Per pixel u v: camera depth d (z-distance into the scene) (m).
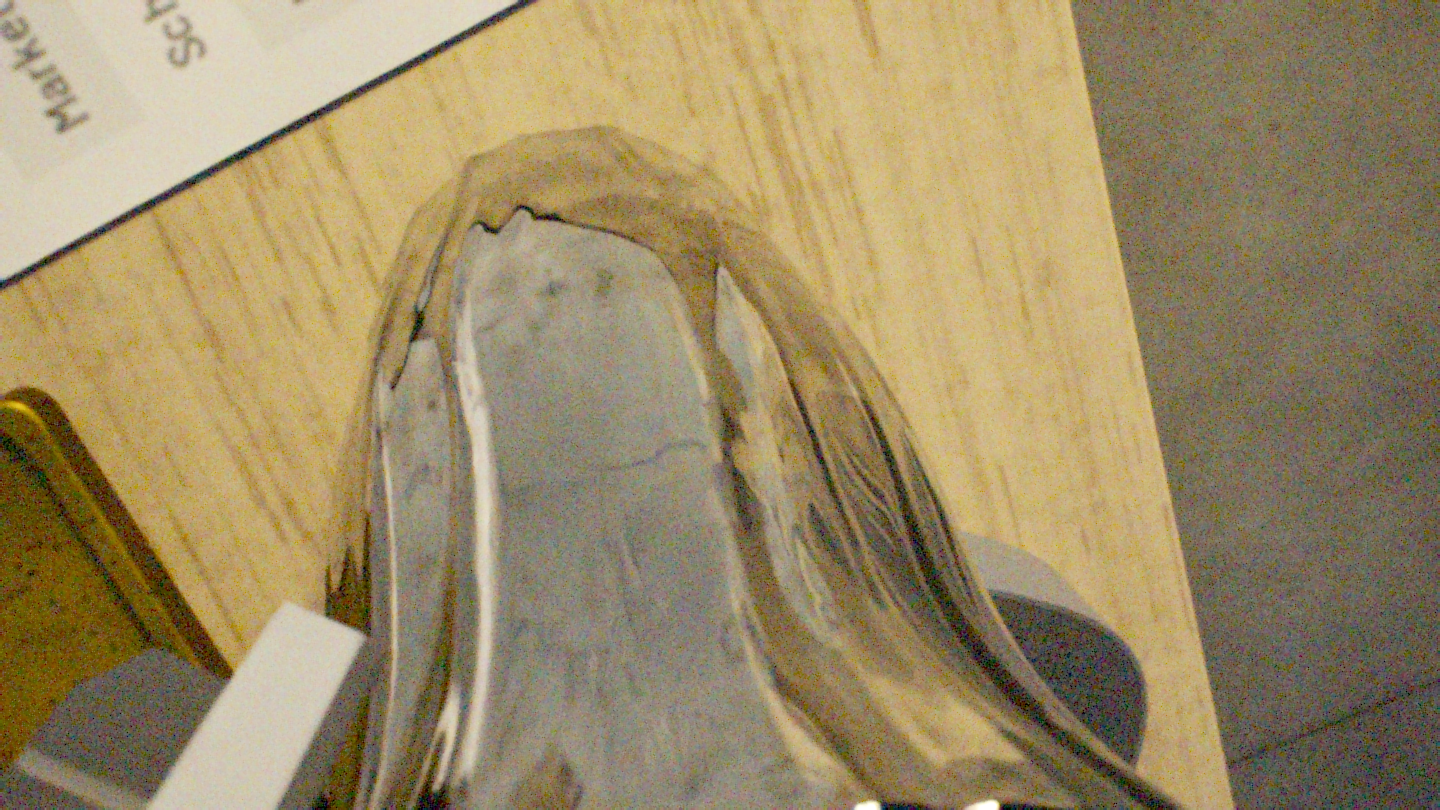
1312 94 1.281
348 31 0.223
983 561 0.263
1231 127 1.277
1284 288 1.347
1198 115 1.267
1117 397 0.275
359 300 0.240
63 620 0.238
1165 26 1.231
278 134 0.228
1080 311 0.267
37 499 0.230
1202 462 1.400
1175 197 1.291
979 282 0.261
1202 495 1.414
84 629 0.239
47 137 0.220
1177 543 0.290
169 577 0.246
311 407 0.245
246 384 0.241
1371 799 1.609
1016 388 0.270
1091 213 0.260
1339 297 1.363
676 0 0.232
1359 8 1.260
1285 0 1.244
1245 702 1.520
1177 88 1.254
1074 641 0.256
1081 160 0.256
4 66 0.215
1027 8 0.244
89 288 0.230
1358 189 1.325
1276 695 1.525
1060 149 0.254
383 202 0.235
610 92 0.235
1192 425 1.382
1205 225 1.307
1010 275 0.261
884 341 0.261
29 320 0.230
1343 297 1.364
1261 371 1.375
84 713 0.060
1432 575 1.508
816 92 0.242
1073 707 0.261
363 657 0.068
